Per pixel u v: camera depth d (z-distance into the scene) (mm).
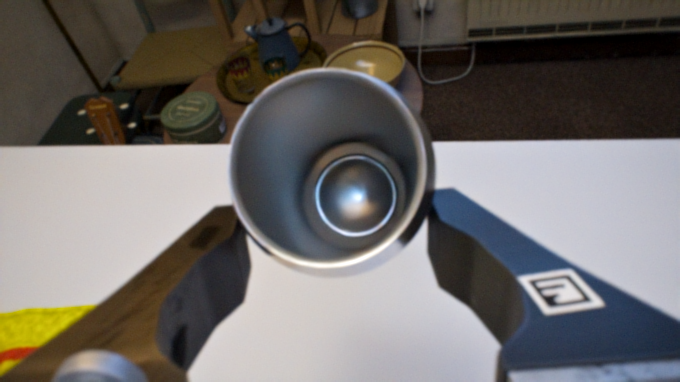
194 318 134
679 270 463
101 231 614
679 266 466
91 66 1975
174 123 1039
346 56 1161
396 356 449
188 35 1799
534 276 118
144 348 105
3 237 634
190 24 1979
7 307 556
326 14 1477
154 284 126
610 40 1756
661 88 1651
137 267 566
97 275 567
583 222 515
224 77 1263
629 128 1552
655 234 492
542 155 586
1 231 642
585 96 1682
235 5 1885
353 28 1400
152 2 1930
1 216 662
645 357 94
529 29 1659
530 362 95
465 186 572
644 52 1767
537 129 1611
